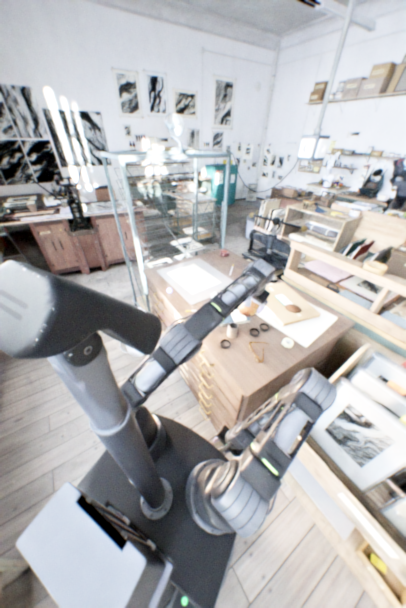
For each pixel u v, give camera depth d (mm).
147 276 1741
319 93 5070
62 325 139
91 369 205
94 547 331
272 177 7185
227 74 5471
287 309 1346
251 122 6477
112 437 272
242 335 1231
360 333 1413
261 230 4276
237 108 6044
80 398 216
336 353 1615
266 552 1173
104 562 319
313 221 3797
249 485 467
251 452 497
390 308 1444
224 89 5614
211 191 6520
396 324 1230
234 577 1105
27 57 3719
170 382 1978
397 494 919
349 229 3157
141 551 360
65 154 4632
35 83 3914
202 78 5217
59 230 3045
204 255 2059
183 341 516
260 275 627
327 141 1191
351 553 1058
